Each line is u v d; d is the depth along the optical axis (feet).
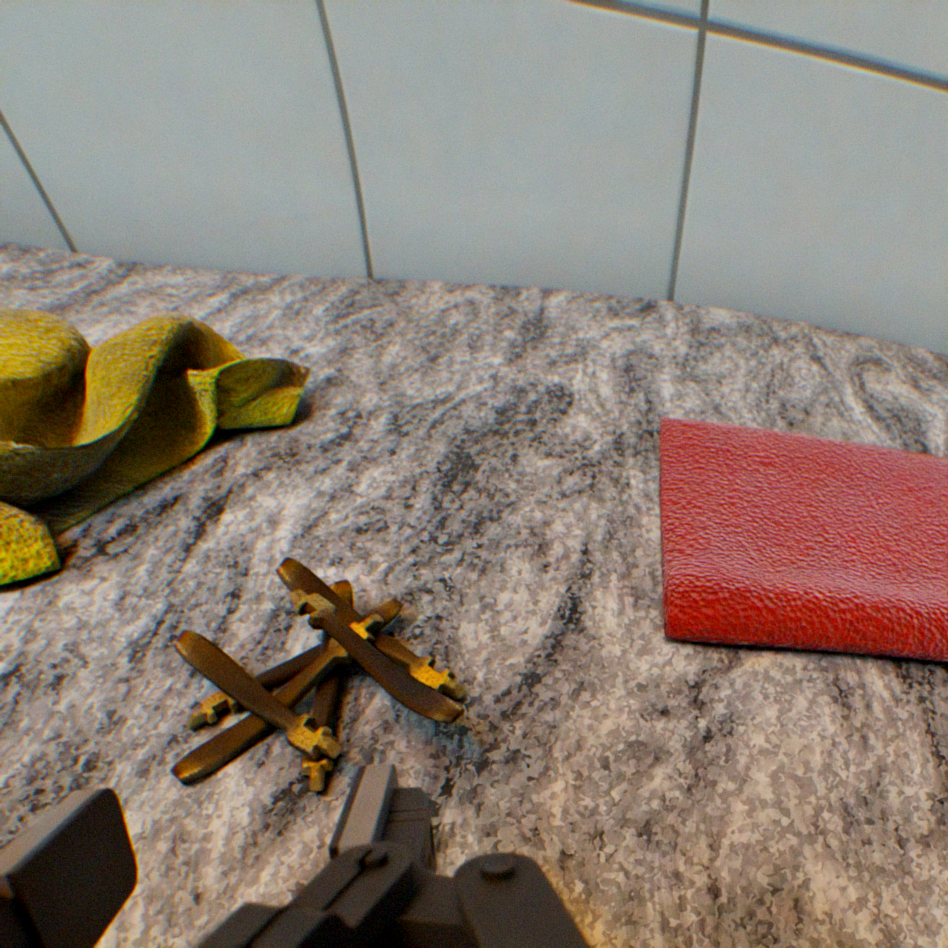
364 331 1.192
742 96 1.110
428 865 0.416
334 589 0.753
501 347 1.201
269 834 0.635
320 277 1.323
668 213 1.283
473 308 1.292
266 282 1.285
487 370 1.145
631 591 0.878
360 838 0.366
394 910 0.328
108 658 0.709
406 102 1.106
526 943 0.293
